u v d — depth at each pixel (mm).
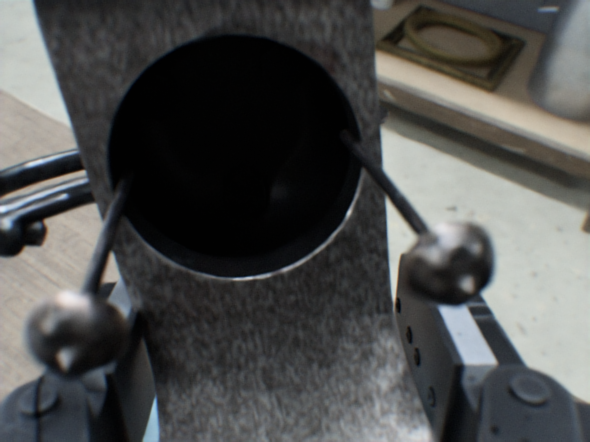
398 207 62
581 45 1149
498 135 1277
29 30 1816
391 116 1550
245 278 89
